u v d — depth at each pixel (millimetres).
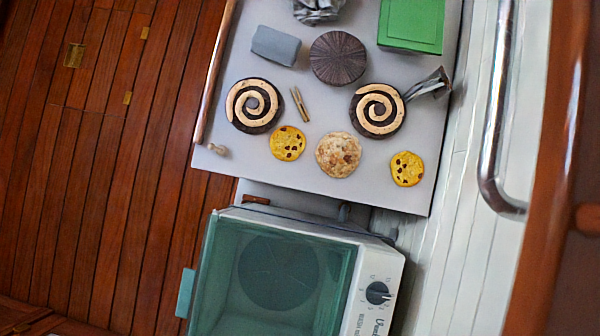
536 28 463
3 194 1638
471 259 538
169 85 1650
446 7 771
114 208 1633
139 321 1615
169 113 1645
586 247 92
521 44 502
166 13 1662
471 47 694
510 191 470
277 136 753
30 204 1635
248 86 750
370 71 767
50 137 1646
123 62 1655
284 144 752
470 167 610
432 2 696
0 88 1656
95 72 1655
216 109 766
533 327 93
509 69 261
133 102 1649
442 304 601
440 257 657
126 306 1618
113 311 1617
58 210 1634
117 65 1665
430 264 700
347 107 764
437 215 718
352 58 736
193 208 1631
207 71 1652
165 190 1634
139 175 1637
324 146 740
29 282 1623
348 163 744
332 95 765
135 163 1639
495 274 463
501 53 263
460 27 776
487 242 502
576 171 93
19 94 1654
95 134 1645
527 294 98
